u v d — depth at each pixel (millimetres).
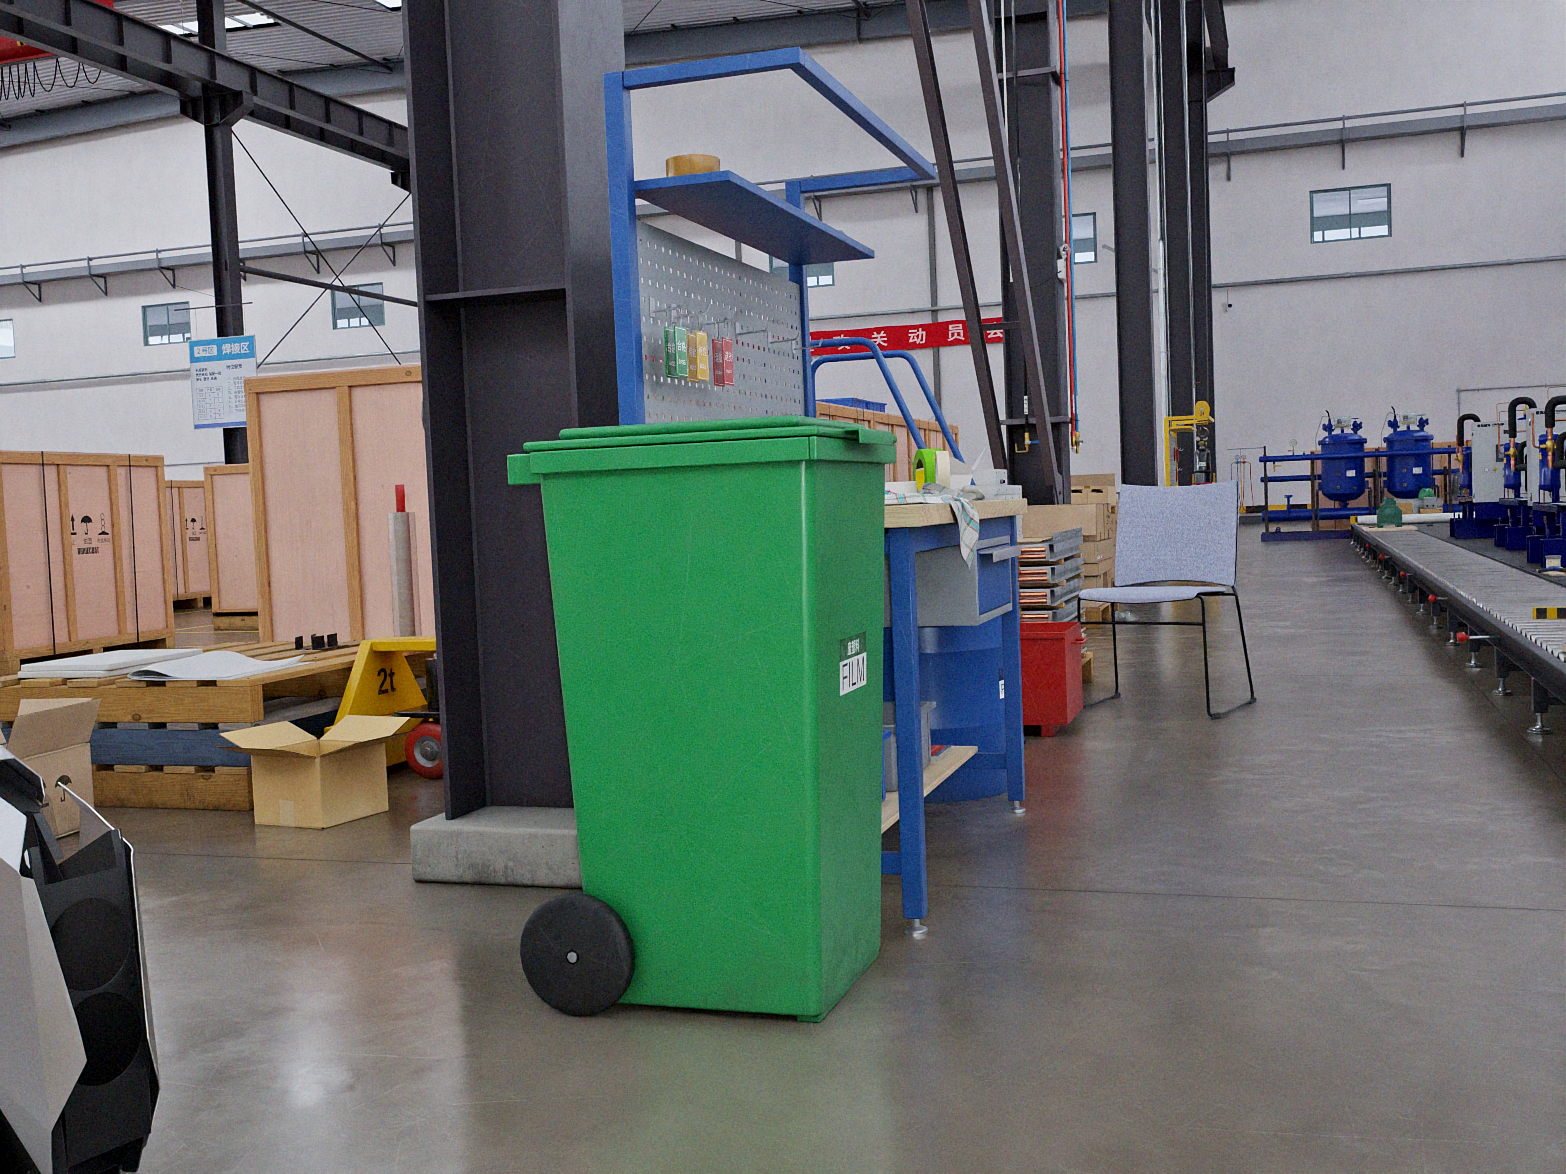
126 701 4477
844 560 2453
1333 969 2538
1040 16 10198
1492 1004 2339
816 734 2330
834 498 2394
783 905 2364
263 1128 2056
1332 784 4085
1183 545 5755
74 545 9235
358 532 6632
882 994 2506
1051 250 10333
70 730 4090
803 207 3989
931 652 4035
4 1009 1734
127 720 4480
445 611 3434
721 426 2345
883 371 4528
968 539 3132
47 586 9005
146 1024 1776
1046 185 10315
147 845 3931
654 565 2372
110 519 9553
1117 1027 2307
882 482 2673
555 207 3439
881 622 2683
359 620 6638
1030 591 5711
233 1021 2505
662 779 2406
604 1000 2432
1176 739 4919
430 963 2786
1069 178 10384
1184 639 8135
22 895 1699
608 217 3443
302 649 5203
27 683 4586
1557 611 5658
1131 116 17161
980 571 3470
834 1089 2109
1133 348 17321
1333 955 2613
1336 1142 1874
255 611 11992
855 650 2522
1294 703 5611
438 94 3453
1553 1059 2110
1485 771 4177
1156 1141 1898
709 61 2857
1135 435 17378
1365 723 5084
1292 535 21354
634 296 2943
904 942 2794
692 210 3178
